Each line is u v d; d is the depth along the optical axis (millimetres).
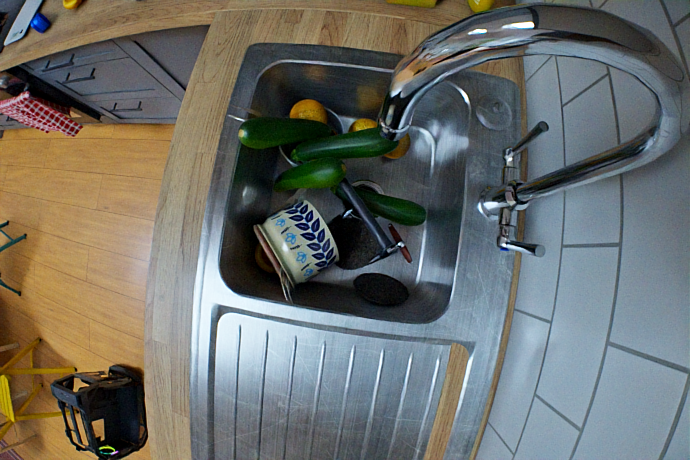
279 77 480
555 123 350
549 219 355
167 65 724
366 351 416
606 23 69
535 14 81
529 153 423
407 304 514
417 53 125
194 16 463
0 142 1403
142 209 1349
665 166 167
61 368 1191
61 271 1328
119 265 1329
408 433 405
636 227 201
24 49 466
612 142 238
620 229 223
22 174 1377
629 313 194
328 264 487
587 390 221
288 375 413
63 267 1330
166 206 428
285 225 449
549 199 359
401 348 416
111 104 983
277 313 414
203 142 434
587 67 270
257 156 504
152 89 874
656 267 172
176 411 404
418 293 548
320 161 461
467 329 410
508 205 349
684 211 147
